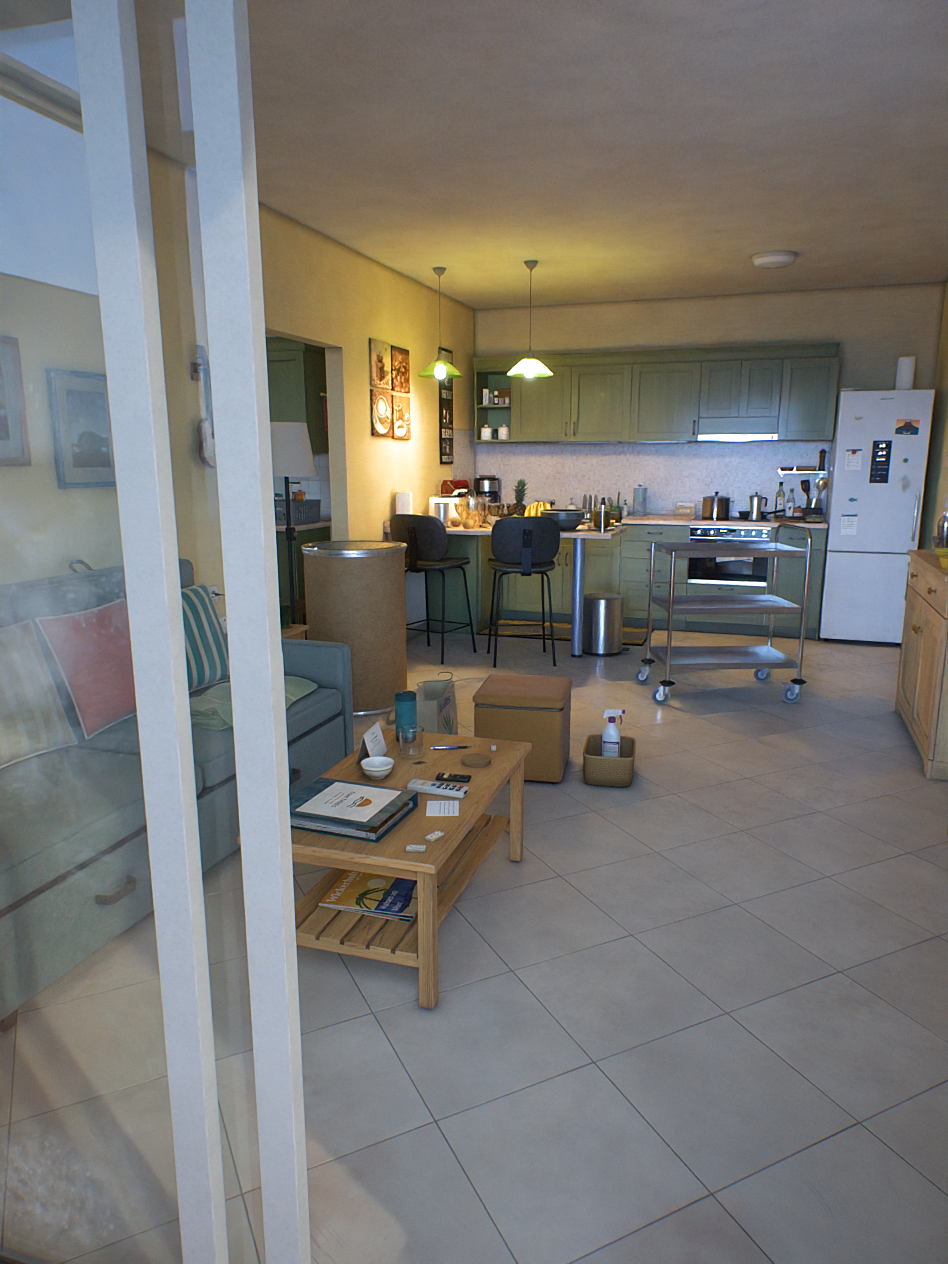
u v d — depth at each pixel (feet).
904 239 16.746
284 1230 3.904
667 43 8.822
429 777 8.593
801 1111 6.070
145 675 3.386
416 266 19.019
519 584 23.735
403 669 15.810
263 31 8.589
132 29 2.932
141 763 3.485
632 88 9.882
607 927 8.415
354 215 15.035
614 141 11.522
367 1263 4.931
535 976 7.622
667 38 8.718
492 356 23.491
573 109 10.469
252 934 3.621
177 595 3.339
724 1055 6.628
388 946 7.207
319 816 7.299
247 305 3.050
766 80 9.689
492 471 25.315
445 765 8.928
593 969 7.727
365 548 15.053
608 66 9.330
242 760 3.457
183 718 3.425
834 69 9.428
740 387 21.661
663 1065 6.517
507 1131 5.882
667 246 17.221
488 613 22.823
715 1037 6.832
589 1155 5.683
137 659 3.383
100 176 3.008
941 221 15.490
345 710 12.094
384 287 18.986
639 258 18.250
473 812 7.748
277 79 9.665
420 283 20.832
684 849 10.088
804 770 12.643
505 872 9.523
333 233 16.244
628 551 22.570
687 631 22.689
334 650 11.935
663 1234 5.115
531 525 18.049
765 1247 5.037
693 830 10.603
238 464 3.191
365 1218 5.217
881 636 20.808
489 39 8.733
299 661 12.132
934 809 11.261
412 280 20.377
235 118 2.926
